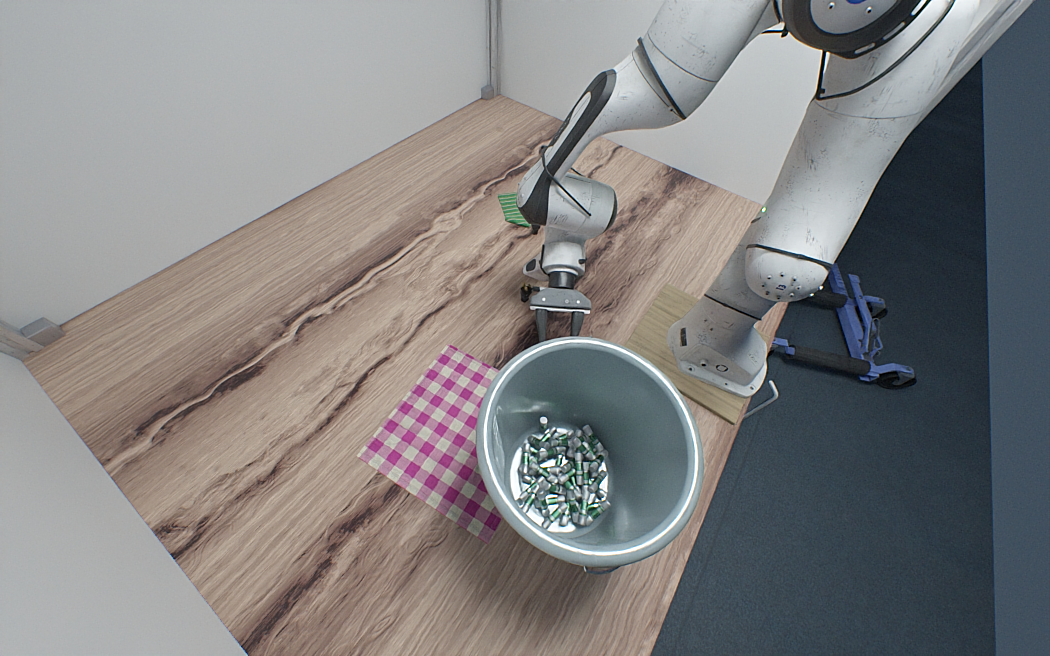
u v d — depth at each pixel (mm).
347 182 1128
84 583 421
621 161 1287
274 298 871
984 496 1432
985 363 1791
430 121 1332
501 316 883
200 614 521
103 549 486
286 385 753
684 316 833
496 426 506
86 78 652
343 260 951
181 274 893
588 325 885
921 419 1600
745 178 1174
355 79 1035
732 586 1215
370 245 986
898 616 1197
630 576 606
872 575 1258
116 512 571
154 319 819
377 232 1015
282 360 783
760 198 1186
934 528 1355
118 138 722
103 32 641
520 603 577
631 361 526
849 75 397
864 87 385
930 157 2876
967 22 347
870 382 1689
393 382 771
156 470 650
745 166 1152
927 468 1480
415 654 536
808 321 1869
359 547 605
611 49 1158
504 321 876
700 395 786
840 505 1379
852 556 1286
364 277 924
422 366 796
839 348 1786
